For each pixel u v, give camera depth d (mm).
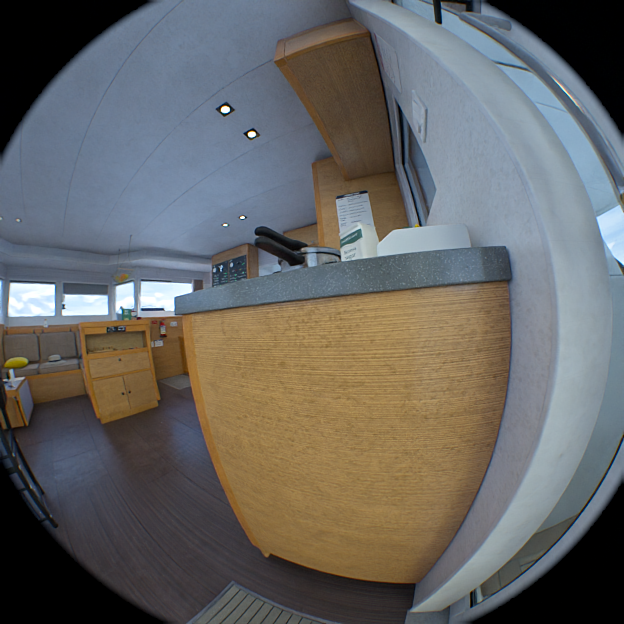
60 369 1074
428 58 115
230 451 332
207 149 959
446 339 199
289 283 258
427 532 178
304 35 281
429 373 205
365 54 297
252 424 303
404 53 159
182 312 353
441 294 201
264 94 639
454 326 195
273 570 276
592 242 59
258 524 324
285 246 520
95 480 382
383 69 329
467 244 236
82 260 1567
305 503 268
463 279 181
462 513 161
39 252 880
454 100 136
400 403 217
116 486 434
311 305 260
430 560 159
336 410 248
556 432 72
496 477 132
